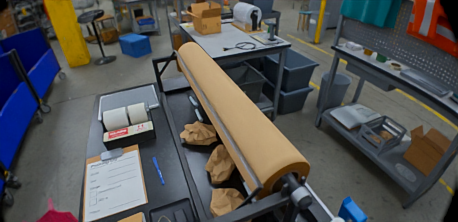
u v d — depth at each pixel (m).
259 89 2.231
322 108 2.119
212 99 0.736
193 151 0.912
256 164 0.501
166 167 0.848
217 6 2.093
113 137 0.907
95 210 0.694
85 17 3.635
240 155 0.531
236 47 1.769
